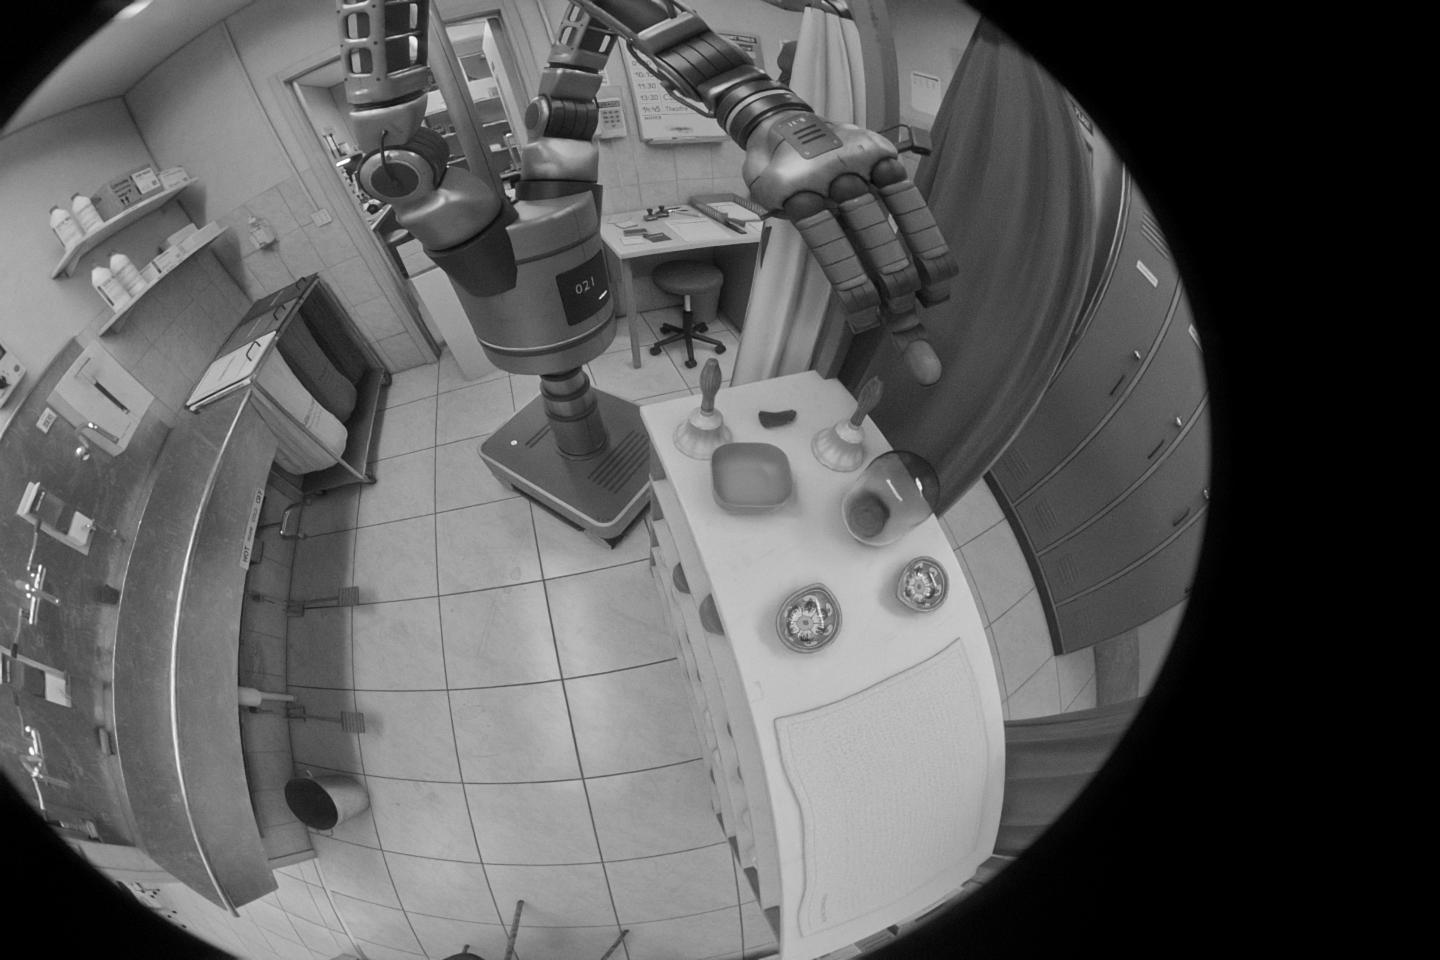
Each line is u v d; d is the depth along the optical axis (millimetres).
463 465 1848
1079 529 537
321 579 1603
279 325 1330
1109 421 372
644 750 965
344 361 1938
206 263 1368
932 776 163
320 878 585
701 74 195
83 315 687
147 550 831
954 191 186
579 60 438
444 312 1812
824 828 178
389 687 1244
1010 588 833
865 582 358
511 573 1471
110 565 713
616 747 990
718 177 1554
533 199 687
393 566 1583
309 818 722
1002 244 160
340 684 1269
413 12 277
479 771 994
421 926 433
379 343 2220
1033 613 702
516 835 803
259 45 536
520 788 935
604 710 1084
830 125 142
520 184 683
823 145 151
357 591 1374
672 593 974
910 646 290
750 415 540
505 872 684
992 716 173
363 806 867
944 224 228
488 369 2205
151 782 349
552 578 1431
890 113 172
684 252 1927
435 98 3068
